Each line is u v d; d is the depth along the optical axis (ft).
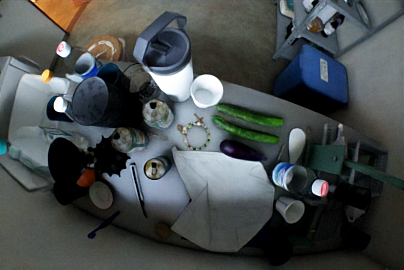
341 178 1.497
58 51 0.825
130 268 0.954
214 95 1.457
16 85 1.796
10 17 1.570
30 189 1.210
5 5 1.167
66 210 1.326
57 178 0.837
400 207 0.873
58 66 4.248
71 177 0.920
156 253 1.263
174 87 1.049
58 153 0.895
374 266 0.783
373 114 1.793
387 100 1.455
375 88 1.738
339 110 2.799
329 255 1.368
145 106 1.145
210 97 1.516
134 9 4.363
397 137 1.213
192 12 4.353
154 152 1.512
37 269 0.462
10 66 1.499
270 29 4.344
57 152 0.885
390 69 1.317
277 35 4.034
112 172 1.459
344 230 1.465
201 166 1.503
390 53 1.245
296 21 2.803
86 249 0.947
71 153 0.992
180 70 0.841
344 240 1.455
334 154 1.124
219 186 1.495
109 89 0.886
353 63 2.325
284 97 3.598
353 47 2.261
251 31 4.328
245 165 1.507
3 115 1.613
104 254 0.993
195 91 1.487
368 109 1.926
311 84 2.426
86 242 1.030
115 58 3.043
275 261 1.177
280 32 4.000
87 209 1.471
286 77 3.363
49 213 1.109
